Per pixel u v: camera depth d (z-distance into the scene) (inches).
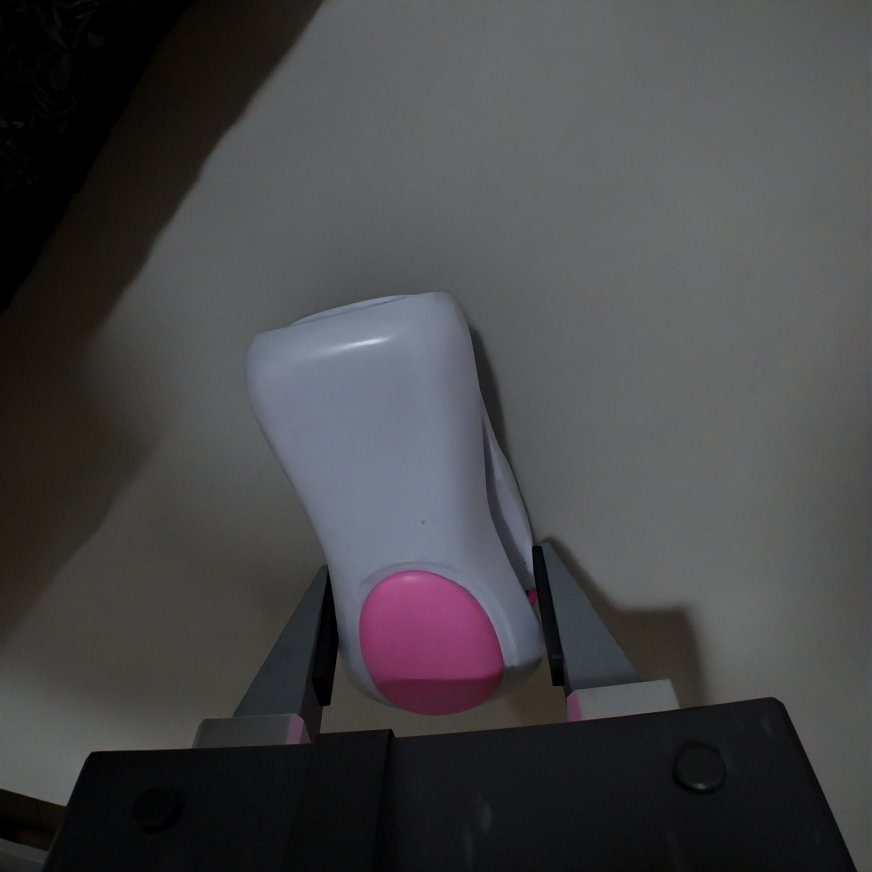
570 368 6.37
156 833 3.55
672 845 3.20
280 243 5.76
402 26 4.97
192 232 5.69
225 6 4.86
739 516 7.24
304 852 3.15
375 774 3.62
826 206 5.66
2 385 6.31
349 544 5.00
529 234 5.77
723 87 5.20
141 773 3.89
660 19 4.96
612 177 5.55
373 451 4.83
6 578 7.47
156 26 4.29
